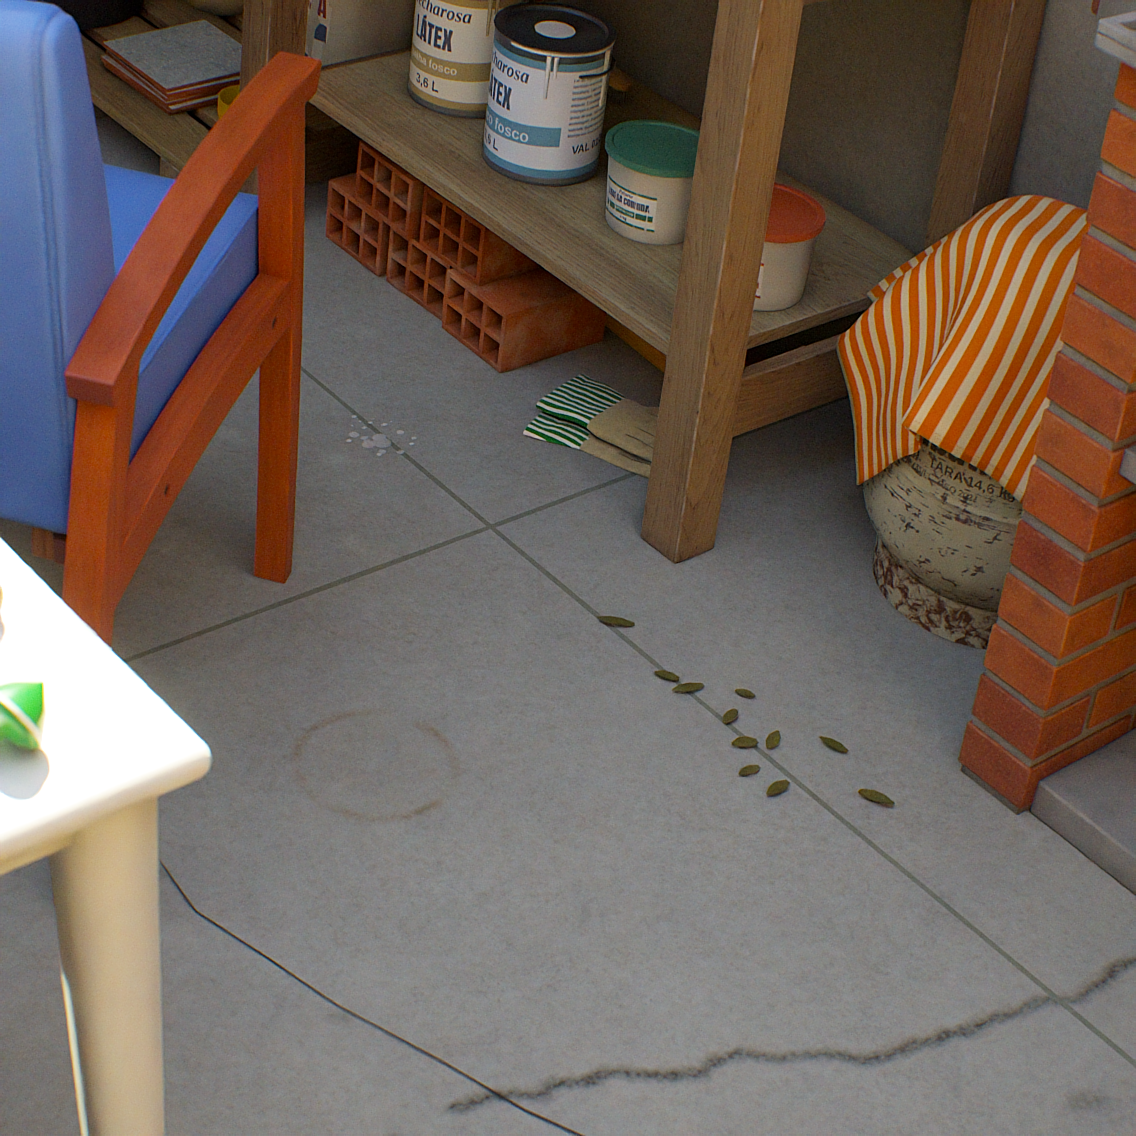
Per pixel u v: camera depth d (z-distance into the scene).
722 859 2.748
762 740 2.929
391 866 2.675
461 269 3.557
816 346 3.240
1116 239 2.523
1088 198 3.202
